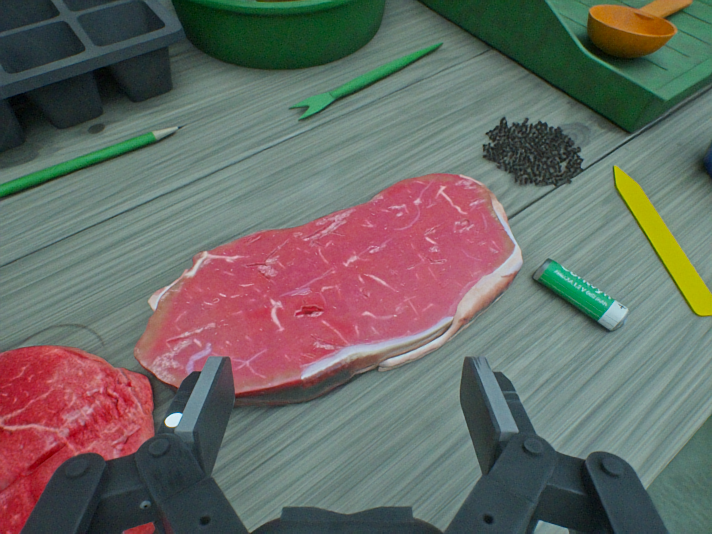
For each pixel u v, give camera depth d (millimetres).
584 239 278
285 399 206
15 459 184
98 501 110
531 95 361
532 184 304
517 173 306
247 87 358
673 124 344
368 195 294
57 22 312
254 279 232
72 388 201
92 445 187
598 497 109
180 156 311
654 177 310
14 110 334
